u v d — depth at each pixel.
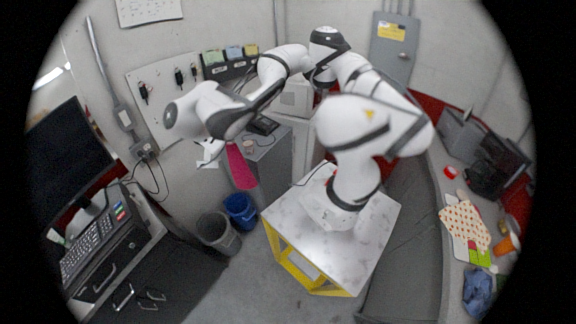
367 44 0.903
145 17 0.317
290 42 1.218
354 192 0.321
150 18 0.337
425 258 0.429
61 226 0.283
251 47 0.918
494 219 0.280
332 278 0.326
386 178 1.556
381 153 0.249
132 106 0.459
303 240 0.418
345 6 0.778
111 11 0.196
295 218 0.476
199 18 0.528
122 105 0.393
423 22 0.541
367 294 0.814
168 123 0.292
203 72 0.705
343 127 0.223
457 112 0.692
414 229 0.635
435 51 0.616
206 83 0.325
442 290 0.224
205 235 0.986
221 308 0.797
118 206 0.366
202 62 0.674
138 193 0.565
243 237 1.274
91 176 0.327
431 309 0.230
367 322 0.646
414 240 0.586
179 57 0.546
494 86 0.394
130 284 0.322
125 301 0.265
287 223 0.464
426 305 0.264
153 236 0.415
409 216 0.755
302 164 1.367
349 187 0.322
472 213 0.326
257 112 0.374
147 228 0.436
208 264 0.781
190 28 0.522
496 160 0.283
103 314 0.180
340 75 0.343
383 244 0.374
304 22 1.026
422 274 0.391
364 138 0.221
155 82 0.502
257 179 0.977
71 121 0.224
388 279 0.626
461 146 0.573
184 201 0.887
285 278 0.995
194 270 0.673
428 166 0.708
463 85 0.596
